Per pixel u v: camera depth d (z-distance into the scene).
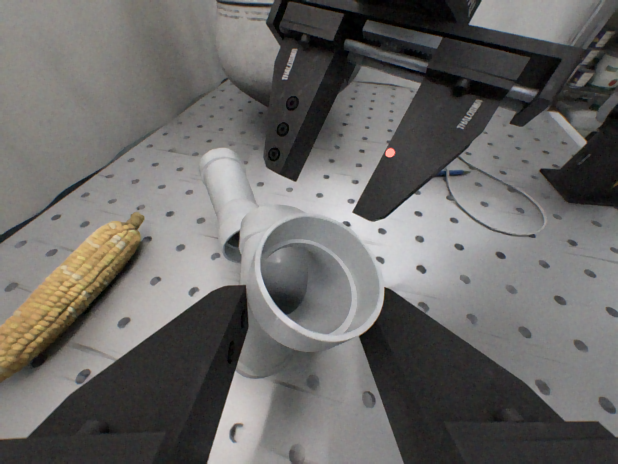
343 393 0.211
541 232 0.337
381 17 0.114
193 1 0.532
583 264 0.303
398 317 0.094
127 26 0.407
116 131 0.440
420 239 0.333
